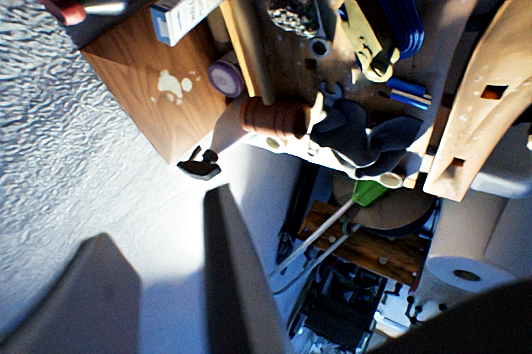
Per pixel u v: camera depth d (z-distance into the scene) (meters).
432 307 3.490
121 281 0.070
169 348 0.876
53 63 0.395
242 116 0.533
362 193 0.990
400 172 0.514
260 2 0.394
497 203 0.729
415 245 1.297
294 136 0.491
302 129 0.502
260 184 1.080
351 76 0.417
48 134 0.413
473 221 0.724
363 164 0.463
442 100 0.418
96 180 0.510
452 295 2.889
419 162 0.483
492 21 0.279
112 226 0.572
